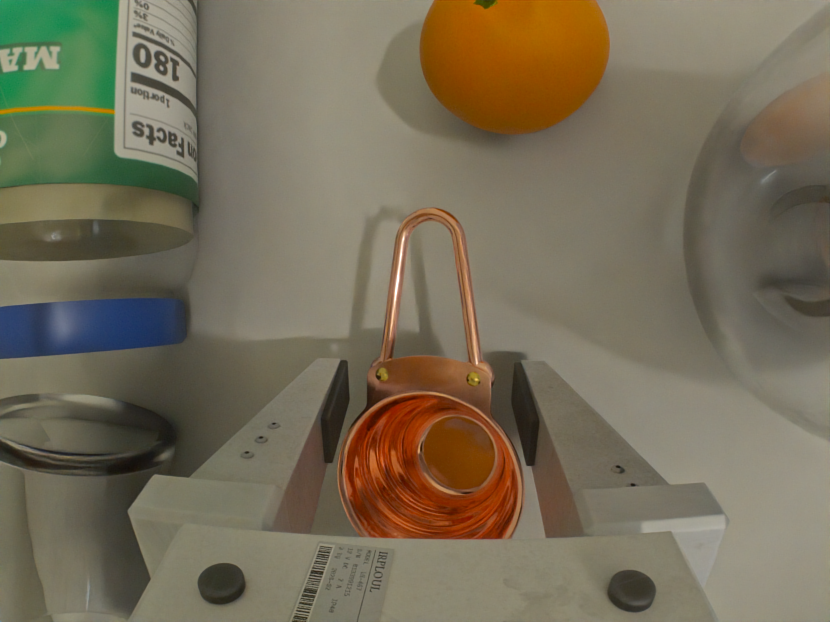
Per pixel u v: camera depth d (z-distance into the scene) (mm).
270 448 110
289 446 111
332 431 134
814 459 135
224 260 208
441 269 176
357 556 69
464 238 140
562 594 62
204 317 212
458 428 174
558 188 163
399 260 146
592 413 123
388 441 167
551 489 111
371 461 161
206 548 70
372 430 157
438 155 176
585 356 160
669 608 58
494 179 170
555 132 162
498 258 170
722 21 142
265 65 201
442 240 176
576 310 161
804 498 135
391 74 182
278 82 198
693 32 146
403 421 165
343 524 191
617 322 157
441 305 177
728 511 144
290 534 73
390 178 182
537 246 165
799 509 136
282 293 198
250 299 203
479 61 124
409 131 180
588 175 159
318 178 192
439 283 177
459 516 162
